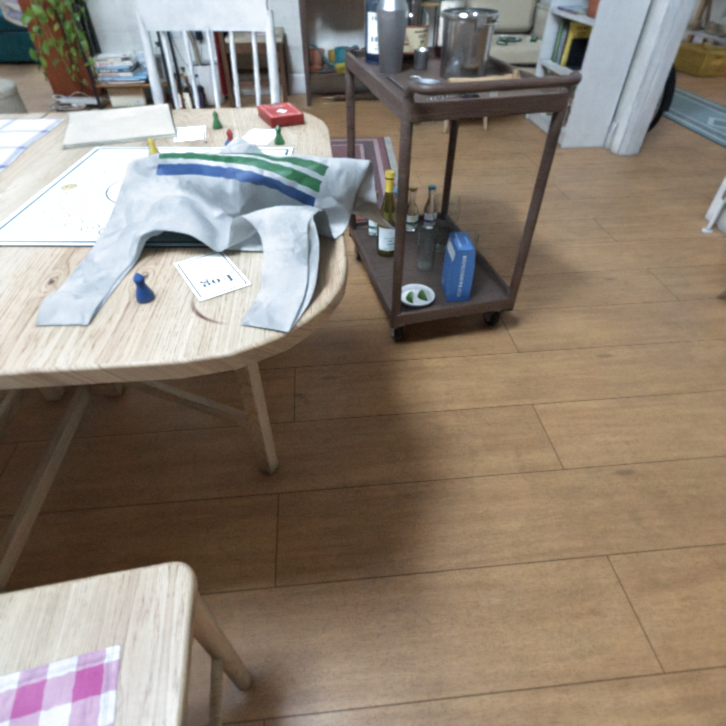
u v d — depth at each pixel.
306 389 1.407
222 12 1.330
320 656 0.890
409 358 1.507
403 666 0.877
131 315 0.458
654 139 3.061
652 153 2.871
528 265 1.921
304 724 0.814
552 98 1.104
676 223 2.189
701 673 0.867
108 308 0.467
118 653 0.493
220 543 1.055
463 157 2.834
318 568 1.012
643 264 1.923
